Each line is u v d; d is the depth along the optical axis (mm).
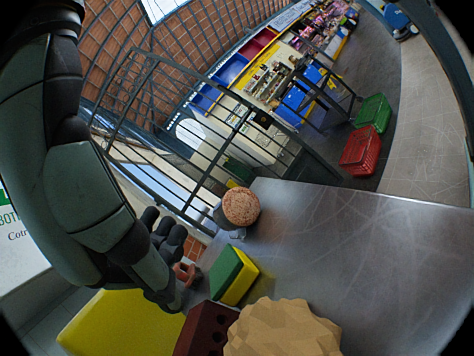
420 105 588
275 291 130
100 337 70
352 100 1540
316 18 4663
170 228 121
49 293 127
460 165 227
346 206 119
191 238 1221
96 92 4516
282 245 177
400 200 67
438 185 371
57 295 157
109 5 2201
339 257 94
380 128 983
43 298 102
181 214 1359
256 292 153
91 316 84
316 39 5255
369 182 980
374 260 65
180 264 416
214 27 8932
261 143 4071
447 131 329
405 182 632
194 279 358
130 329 109
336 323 57
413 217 52
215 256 411
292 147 3681
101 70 4212
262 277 166
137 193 1244
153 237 114
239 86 4244
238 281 166
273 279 146
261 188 436
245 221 297
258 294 148
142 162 3228
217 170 7849
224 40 10671
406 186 614
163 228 118
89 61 3308
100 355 50
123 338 91
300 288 106
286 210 226
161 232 116
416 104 635
